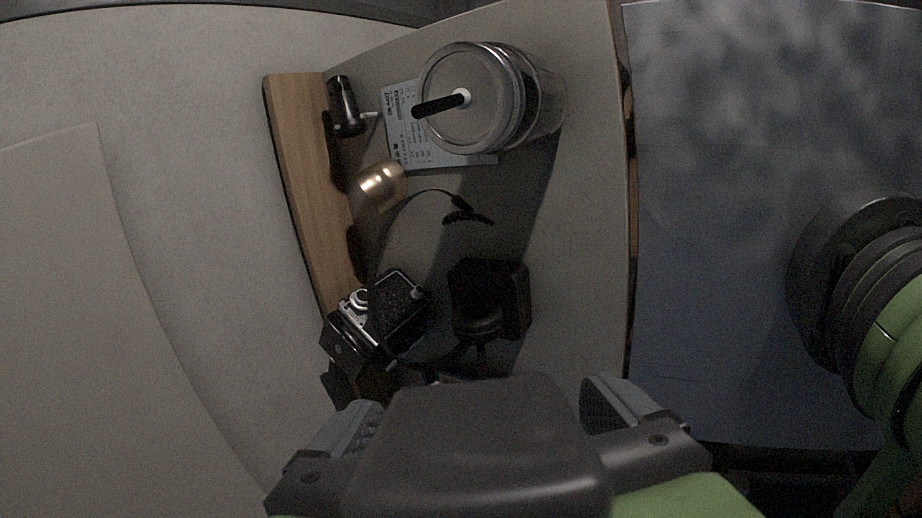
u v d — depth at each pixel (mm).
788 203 229
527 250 381
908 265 110
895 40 121
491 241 401
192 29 294
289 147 408
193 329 330
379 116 417
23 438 98
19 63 138
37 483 98
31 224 118
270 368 420
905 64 122
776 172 228
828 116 185
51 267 131
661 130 273
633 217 941
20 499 82
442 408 53
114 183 248
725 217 267
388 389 585
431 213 430
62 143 131
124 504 151
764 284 263
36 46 148
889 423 100
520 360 444
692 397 341
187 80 303
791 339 259
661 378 355
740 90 223
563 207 342
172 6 265
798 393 266
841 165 190
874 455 733
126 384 172
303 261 469
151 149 280
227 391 363
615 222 319
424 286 483
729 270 279
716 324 302
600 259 341
